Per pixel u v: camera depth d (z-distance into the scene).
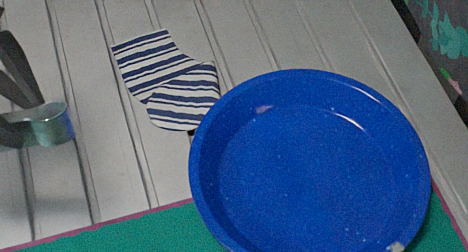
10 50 0.535
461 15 0.686
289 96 0.719
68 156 0.687
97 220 0.661
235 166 0.682
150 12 0.816
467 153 0.698
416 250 0.636
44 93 0.731
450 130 0.713
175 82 0.736
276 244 0.635
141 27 0.786
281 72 0.712
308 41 0.779
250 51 0.769
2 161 0.683
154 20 0.809
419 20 0.788
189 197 0.664
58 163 0.683
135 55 0.757
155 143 0.698
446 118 0.722
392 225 0.636
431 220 0.653
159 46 0.767
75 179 0.673
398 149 0.679
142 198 0.662
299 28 0.790
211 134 0.676
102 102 0.726
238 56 0.764
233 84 0.744
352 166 0.684
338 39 0.781
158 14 0.798
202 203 0.625
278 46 0.774
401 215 0.637
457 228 0.649
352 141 0.701
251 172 0.678
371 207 0.658
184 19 0.794
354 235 0.642
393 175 0.677
